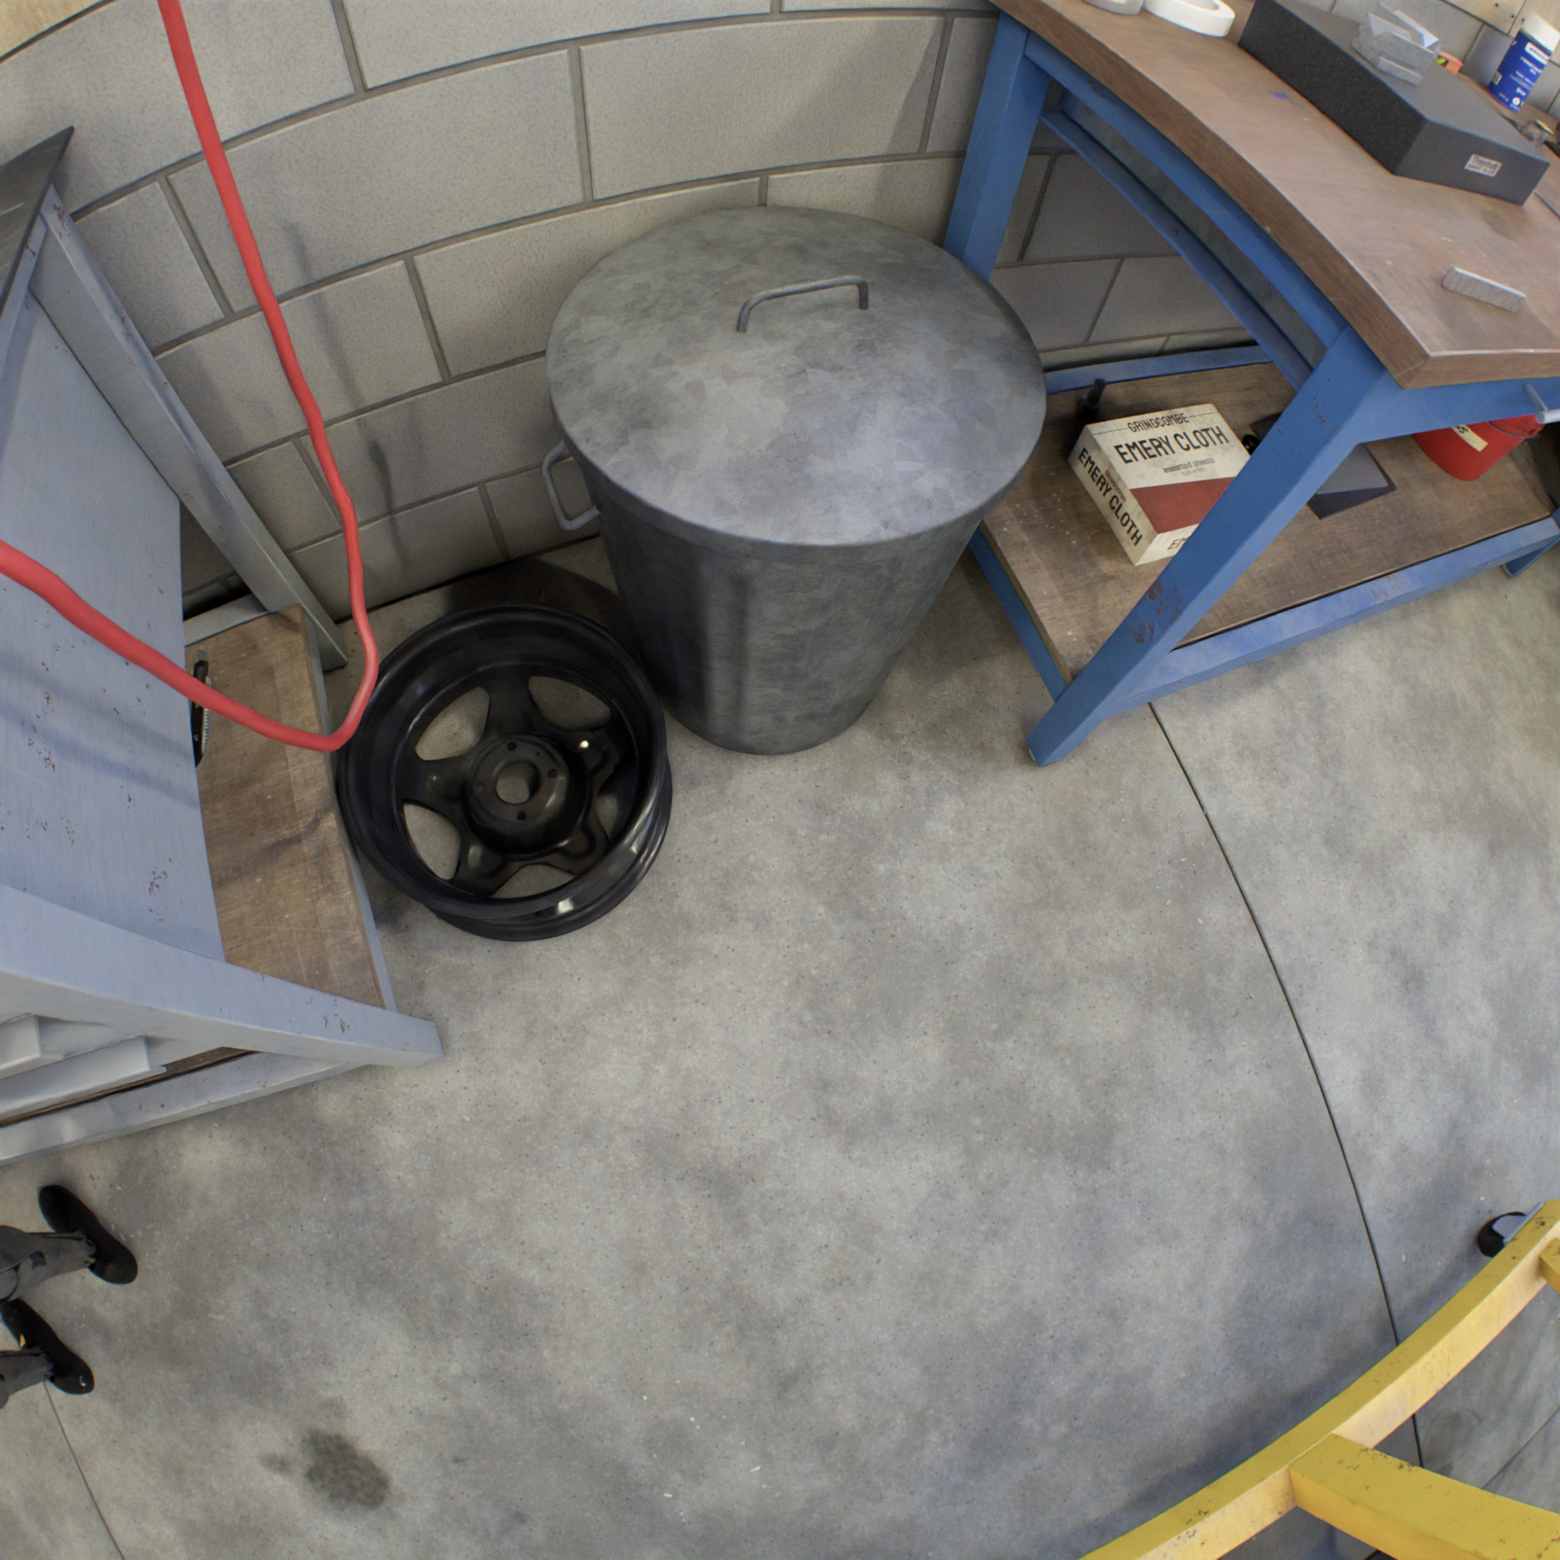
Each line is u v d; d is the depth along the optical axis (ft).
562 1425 3.034
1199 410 3.809
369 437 3.229
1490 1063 3.637
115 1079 1.671
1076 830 4.012
